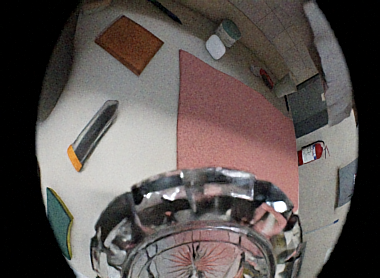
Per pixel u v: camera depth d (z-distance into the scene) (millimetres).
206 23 399
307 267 780
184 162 255
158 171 232
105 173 182
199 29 370
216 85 343
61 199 116
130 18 251
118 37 222
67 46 95
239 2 344
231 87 373
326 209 866
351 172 516
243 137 358
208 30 393
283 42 444
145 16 276
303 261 903
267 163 403
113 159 194
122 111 216
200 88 313
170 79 280
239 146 343
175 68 292
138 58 242
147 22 276
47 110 101
